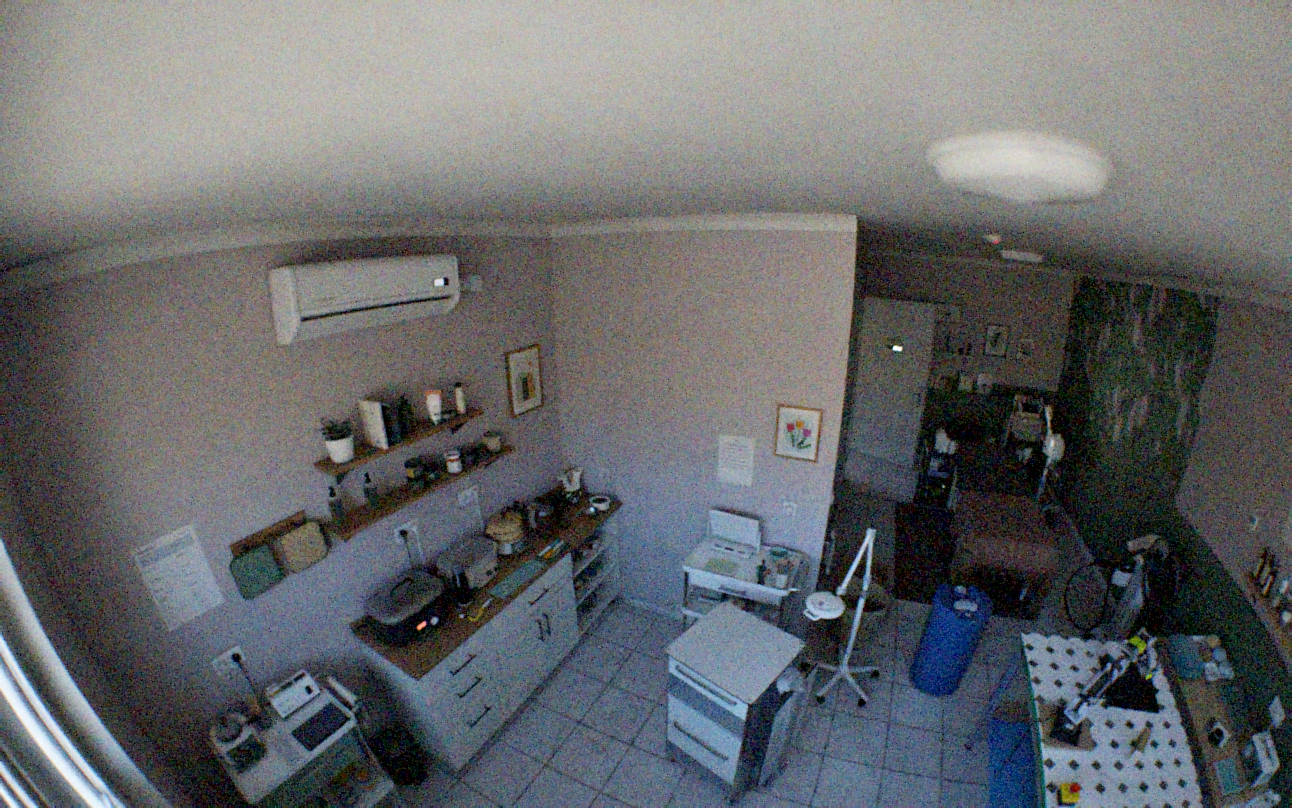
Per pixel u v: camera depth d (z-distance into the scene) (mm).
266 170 721
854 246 2137
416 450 2201
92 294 847
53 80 128
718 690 1754
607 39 424
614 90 585
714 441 2777
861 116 642
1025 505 3333
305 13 264
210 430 1307
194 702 1183
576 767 2149
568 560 2720
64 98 167
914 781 1904
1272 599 933
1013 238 2172
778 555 2696
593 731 2378
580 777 2092
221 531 1359
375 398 1956
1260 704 755
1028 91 407
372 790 1565
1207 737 879
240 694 1353
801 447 2540
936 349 5470
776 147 898
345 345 1784
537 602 2484
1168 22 151
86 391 873
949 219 1804
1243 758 627
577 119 717
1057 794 993
